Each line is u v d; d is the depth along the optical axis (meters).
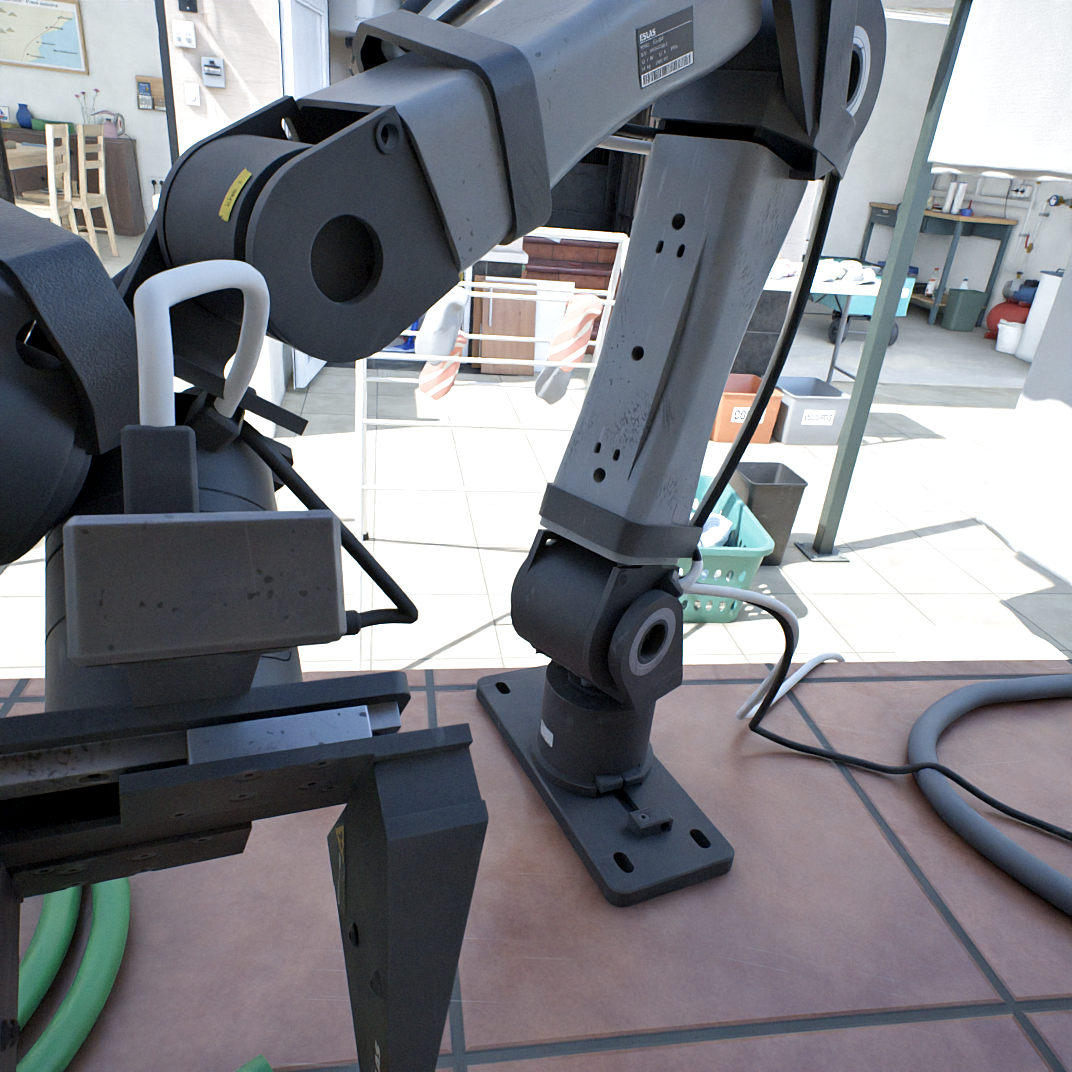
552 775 0.477
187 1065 0.335
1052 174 1.716
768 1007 0.379
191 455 0.156
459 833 0.201
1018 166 1.790
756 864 0.453
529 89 0.258
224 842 0.232
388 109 0.232
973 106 1.935
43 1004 0.353
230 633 0.139
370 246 0.255
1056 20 1.710
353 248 0.252
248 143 0.242
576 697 0.462
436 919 0.201
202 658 0.181
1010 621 2.622
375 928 0.205
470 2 0.356
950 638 2.003
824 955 0.406
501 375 4.724
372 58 0.288
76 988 0.344
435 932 0.201
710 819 0.480
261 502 0.246
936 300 7.429
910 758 0.532
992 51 1.880
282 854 0.431
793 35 0.330
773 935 0.414
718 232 0.373
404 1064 0.201
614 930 0.407
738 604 2.426
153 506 0.152
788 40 0.333
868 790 0.515
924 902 0.441
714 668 0.620
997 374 5.860
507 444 3.691
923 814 0.501
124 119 7.914
